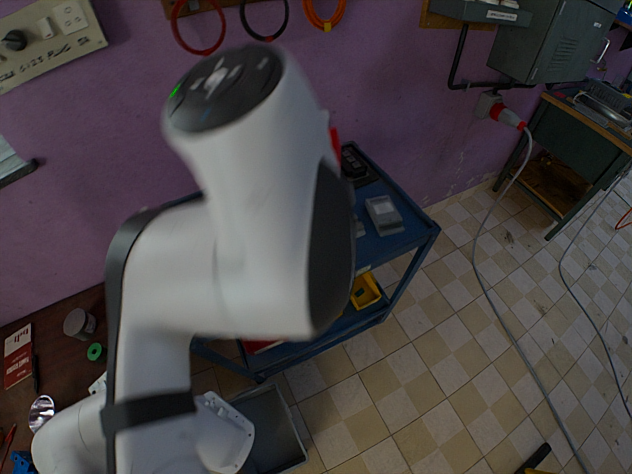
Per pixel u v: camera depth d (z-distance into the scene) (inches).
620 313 42.98
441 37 26.65
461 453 32.90
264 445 35.60
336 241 5.17
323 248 4.99
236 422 21.62
